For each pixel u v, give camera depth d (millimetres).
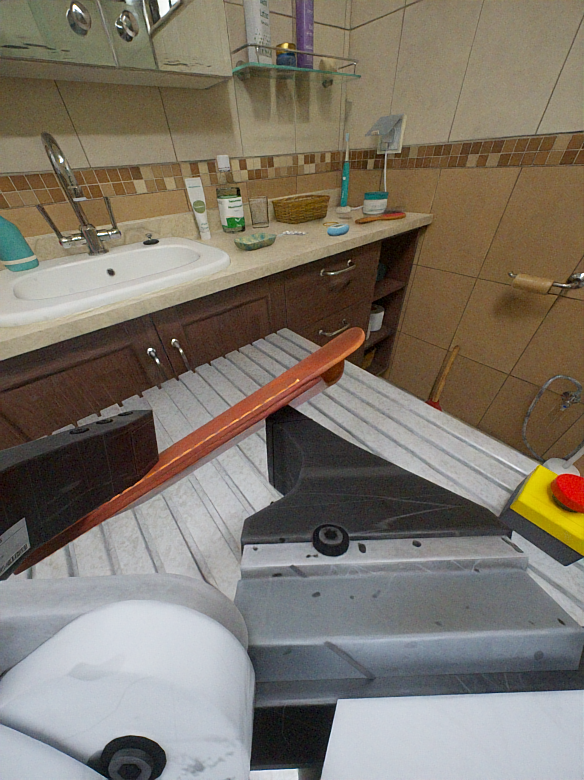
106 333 554
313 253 765
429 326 1276
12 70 571
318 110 1068
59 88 656
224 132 907
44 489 75
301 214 1023
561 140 745
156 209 890
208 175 937
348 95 1102
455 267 1081
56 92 656
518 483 368
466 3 766
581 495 274
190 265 633
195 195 863
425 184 1034
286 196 1151
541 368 1013
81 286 735
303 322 913
